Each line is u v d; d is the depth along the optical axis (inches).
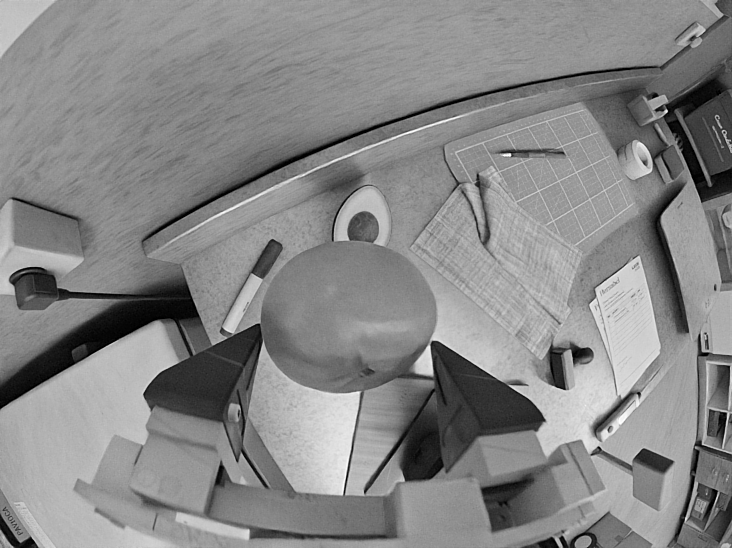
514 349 14.81
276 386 14.06
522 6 7.06
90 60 3.44
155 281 17.81
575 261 15.42
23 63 2.17
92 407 13.06
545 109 16.07
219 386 3.21
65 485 11.70
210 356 3.79
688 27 8.00
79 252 7.21
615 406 14.67
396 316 3.84
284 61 6.81
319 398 14.10
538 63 11.65
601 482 2.33
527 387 14.18
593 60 12.53
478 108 12.85
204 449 2.62
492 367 14.66
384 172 15.51
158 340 13.96
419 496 2.25
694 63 16.50
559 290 15.05
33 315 10.45
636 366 14.93
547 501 2.47
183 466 2.36
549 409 14.51
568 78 13.63
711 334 45.73
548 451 14.20
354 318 3.68
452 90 12.08
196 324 18.44
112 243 10.44
